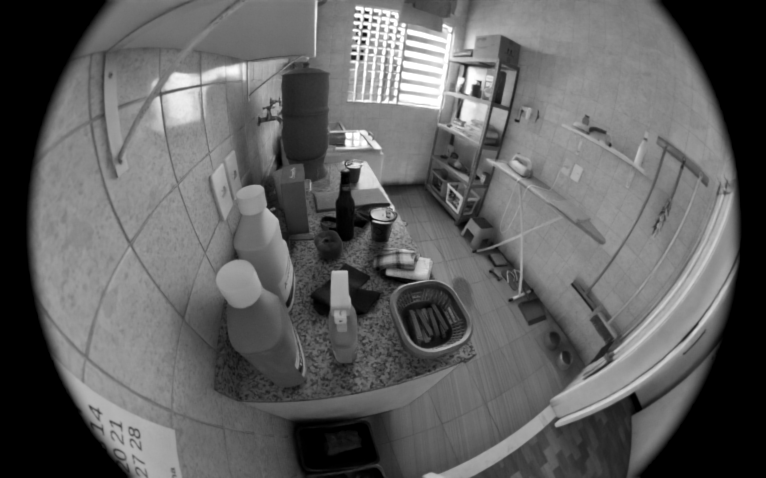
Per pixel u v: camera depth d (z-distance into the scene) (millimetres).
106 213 96
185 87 225
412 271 597
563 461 447
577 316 1209
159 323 166
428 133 2751
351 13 1596
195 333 249
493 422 838
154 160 184
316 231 736
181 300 234
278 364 262
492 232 2089
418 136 2741
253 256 347
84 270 55
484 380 1079
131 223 141
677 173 384
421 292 511
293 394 325
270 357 241
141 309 137
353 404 475
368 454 630
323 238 589
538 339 1292
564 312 1342
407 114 2519
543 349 1216
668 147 410
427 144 2846
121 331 90
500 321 1449
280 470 288
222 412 227
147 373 106
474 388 1039
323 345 427
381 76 2206
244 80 528
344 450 662
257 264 359
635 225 763
